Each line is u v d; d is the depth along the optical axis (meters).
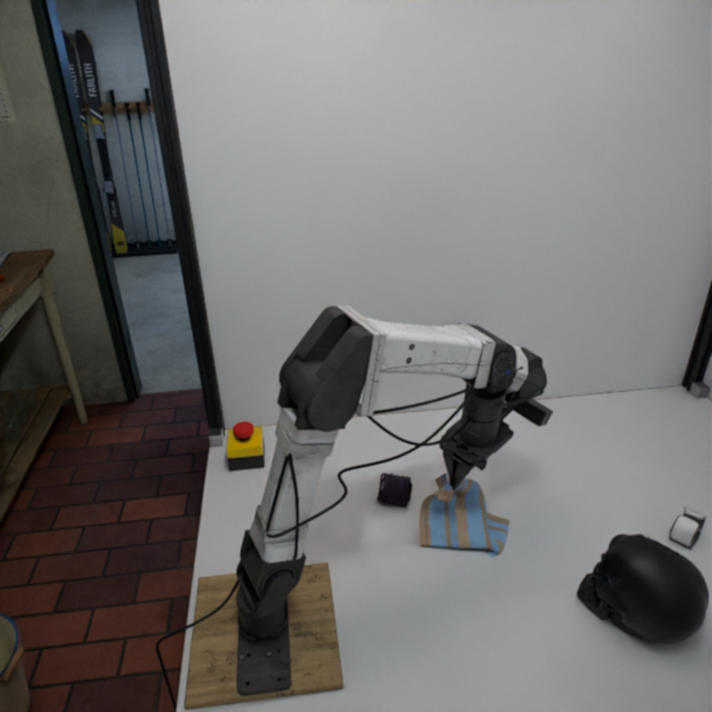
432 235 1.115
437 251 1.132
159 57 0.888
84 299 2.723
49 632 1.839
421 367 0.726
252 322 1.153
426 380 1.273
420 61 0.966
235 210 1.044
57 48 2.249
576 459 1.149
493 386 0.783
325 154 1.018
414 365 0.719
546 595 0.875
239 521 1.025
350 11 0.917
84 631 1.841
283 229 1.072
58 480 2.480
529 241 1.147
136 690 1.669
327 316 0.691
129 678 1.701
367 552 0.957
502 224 1.123
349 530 1.001
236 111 0.966
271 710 0.735
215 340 1.161
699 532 0.962
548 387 1.325
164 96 0.914
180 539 2.175
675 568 0.763
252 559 0.761
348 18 0.922
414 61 0.964
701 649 0.790
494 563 0.931
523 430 1.236
